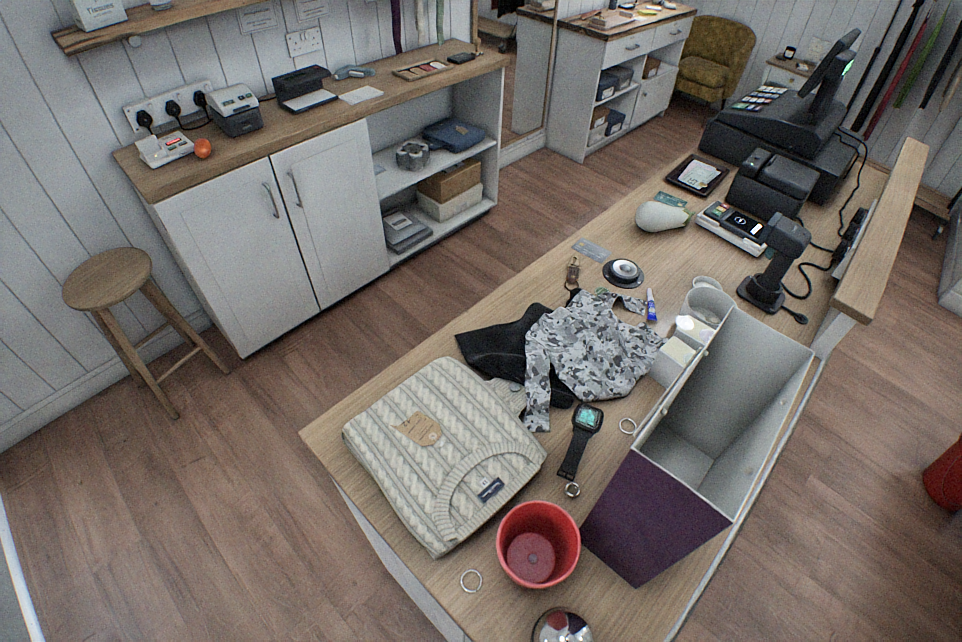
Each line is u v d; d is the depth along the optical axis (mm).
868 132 2757
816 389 1926
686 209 1128
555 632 533
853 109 3114
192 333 1693
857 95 3049
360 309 2178
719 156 1404
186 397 1828
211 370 1921
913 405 1869
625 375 821
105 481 1572
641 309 959
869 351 2077
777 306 968
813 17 2983
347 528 1513
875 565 1423
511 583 611
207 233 1461
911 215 2916
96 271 1432
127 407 1783
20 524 1437
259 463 1654
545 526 630
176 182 1302
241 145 1434
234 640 1271
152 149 1349
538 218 2692
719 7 3412
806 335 924
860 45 2864
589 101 2818
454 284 2306
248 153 1418
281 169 1535
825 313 969
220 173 1387
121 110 1379
